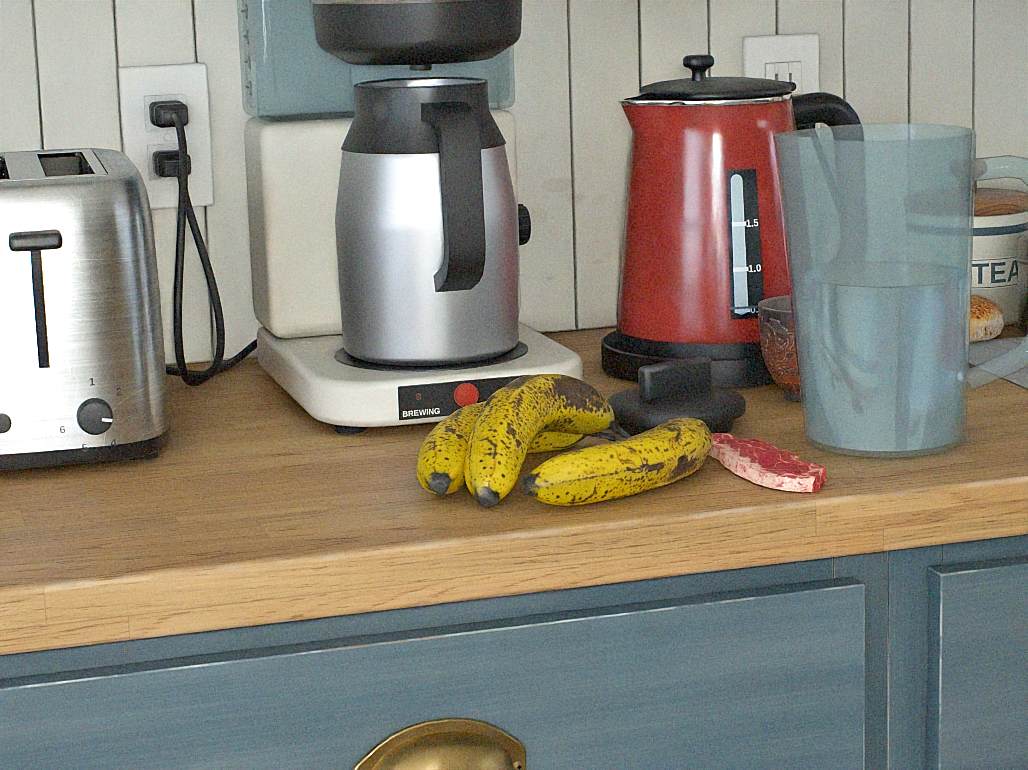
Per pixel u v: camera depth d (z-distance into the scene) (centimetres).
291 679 133.0
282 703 133.1
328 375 159.7
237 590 128.5
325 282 173.0
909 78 200.3
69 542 133.8
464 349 160.9
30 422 149.2
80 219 148.1
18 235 144.6
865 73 198.8
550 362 161.9
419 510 138.5
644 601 140.9
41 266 147.3
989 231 188.7
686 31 193.3
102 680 129.8
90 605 126.2
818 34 196.3
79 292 148.6
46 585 125.5
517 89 190.0
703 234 169.9
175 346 174.2
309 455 153.6
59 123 179.7
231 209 184.9
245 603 128.8
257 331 179.9
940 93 201.2
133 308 150.3
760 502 137.9
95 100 180.2
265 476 148.2
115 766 130.9
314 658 133.2
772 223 170.7
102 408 149.1
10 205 147.1
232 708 132.3
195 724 131.9
